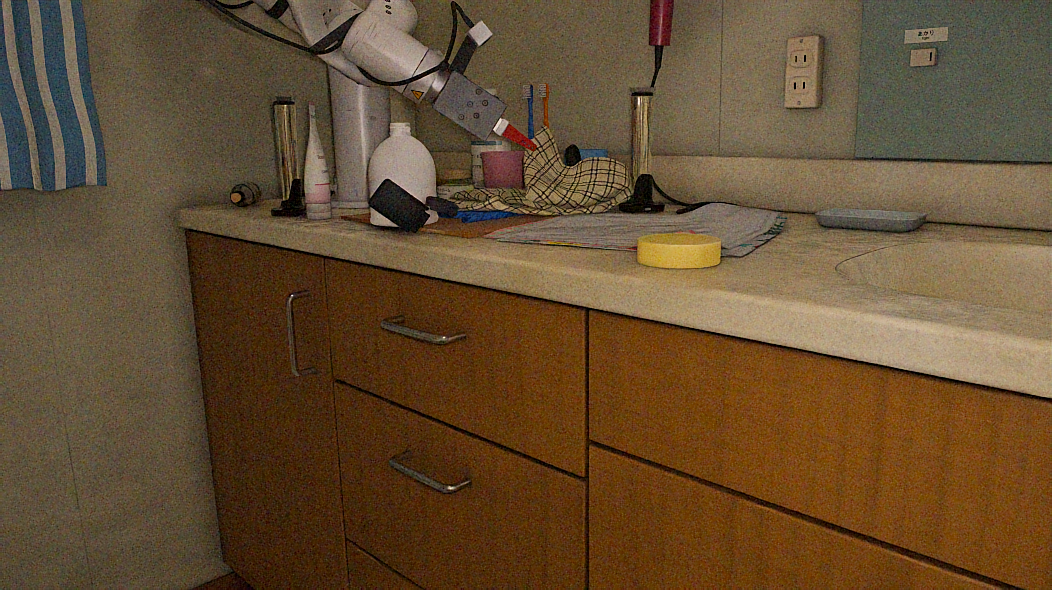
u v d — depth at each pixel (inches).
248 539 53.44
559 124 53.99
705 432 24.46
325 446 42.91
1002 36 33.70
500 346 30.90
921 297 21.39
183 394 54.49
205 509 56.77
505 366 30.87
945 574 19.70
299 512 46.74
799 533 22.60
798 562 22.78
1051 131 32.95
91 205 48.59
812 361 21.48
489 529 33.35
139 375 52.14
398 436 37.35
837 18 39.24
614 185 43.48
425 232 36.81
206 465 56.40
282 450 47.03
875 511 20.82
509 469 31.73
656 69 44.73
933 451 19.47
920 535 20.03
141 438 52.77
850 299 21.32
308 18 43.96
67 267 48.07
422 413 36.13
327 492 43.65
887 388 20.08
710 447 24.41
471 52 42.40
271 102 56.25
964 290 30.73
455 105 41.78
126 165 49.77
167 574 55.30
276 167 57.23
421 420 35.72
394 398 37.06
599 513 28.41
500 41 56.80
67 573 50.35
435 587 37.19
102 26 47.59
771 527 23.26
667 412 25.42
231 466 53.45
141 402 52.46
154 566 54.54
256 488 50.90
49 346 47.91
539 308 28.96
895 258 29.77
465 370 32.76
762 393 22.78
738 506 24.00
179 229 52.77
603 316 26.76
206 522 56.95
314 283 40.84
